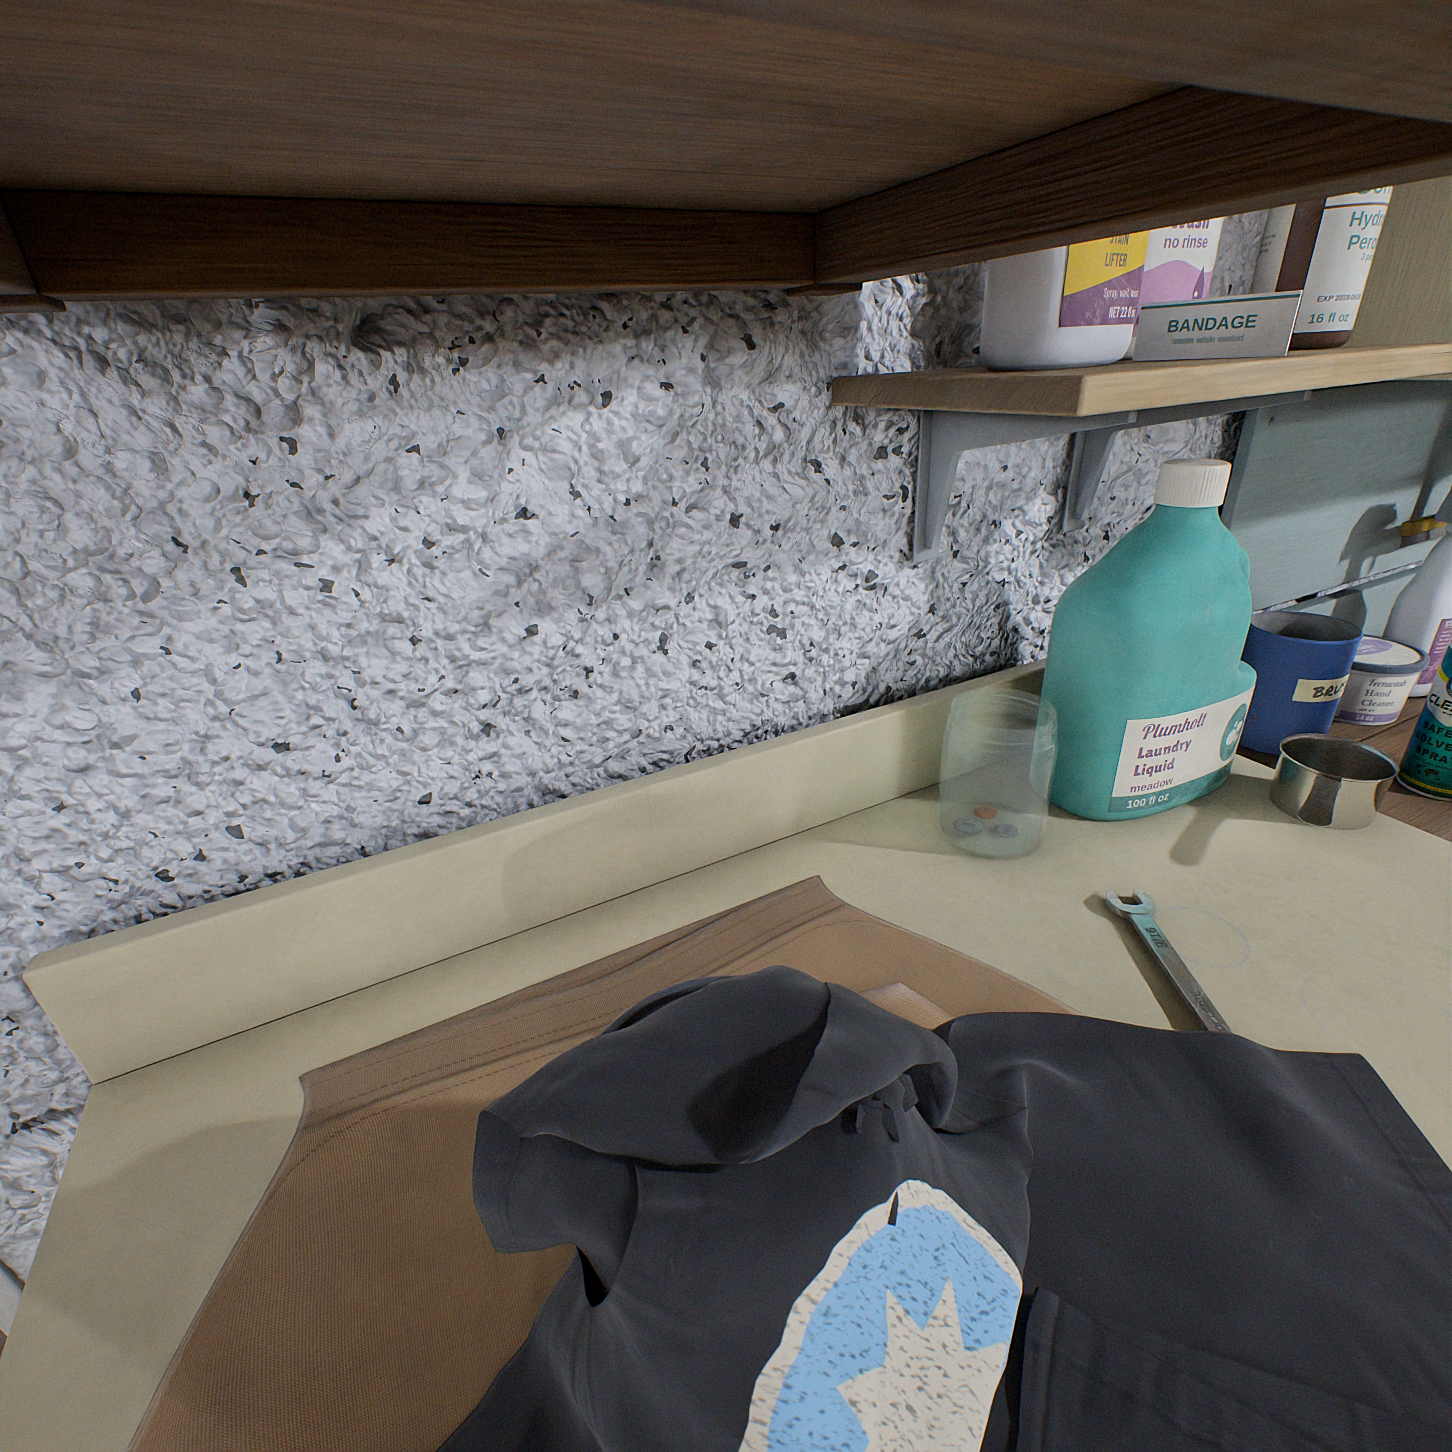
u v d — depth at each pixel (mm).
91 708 401
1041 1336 297
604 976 492
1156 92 248
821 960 495
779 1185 242
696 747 604
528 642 499
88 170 266
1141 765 599
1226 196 240
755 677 610
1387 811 702
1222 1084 394
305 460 408
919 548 619
